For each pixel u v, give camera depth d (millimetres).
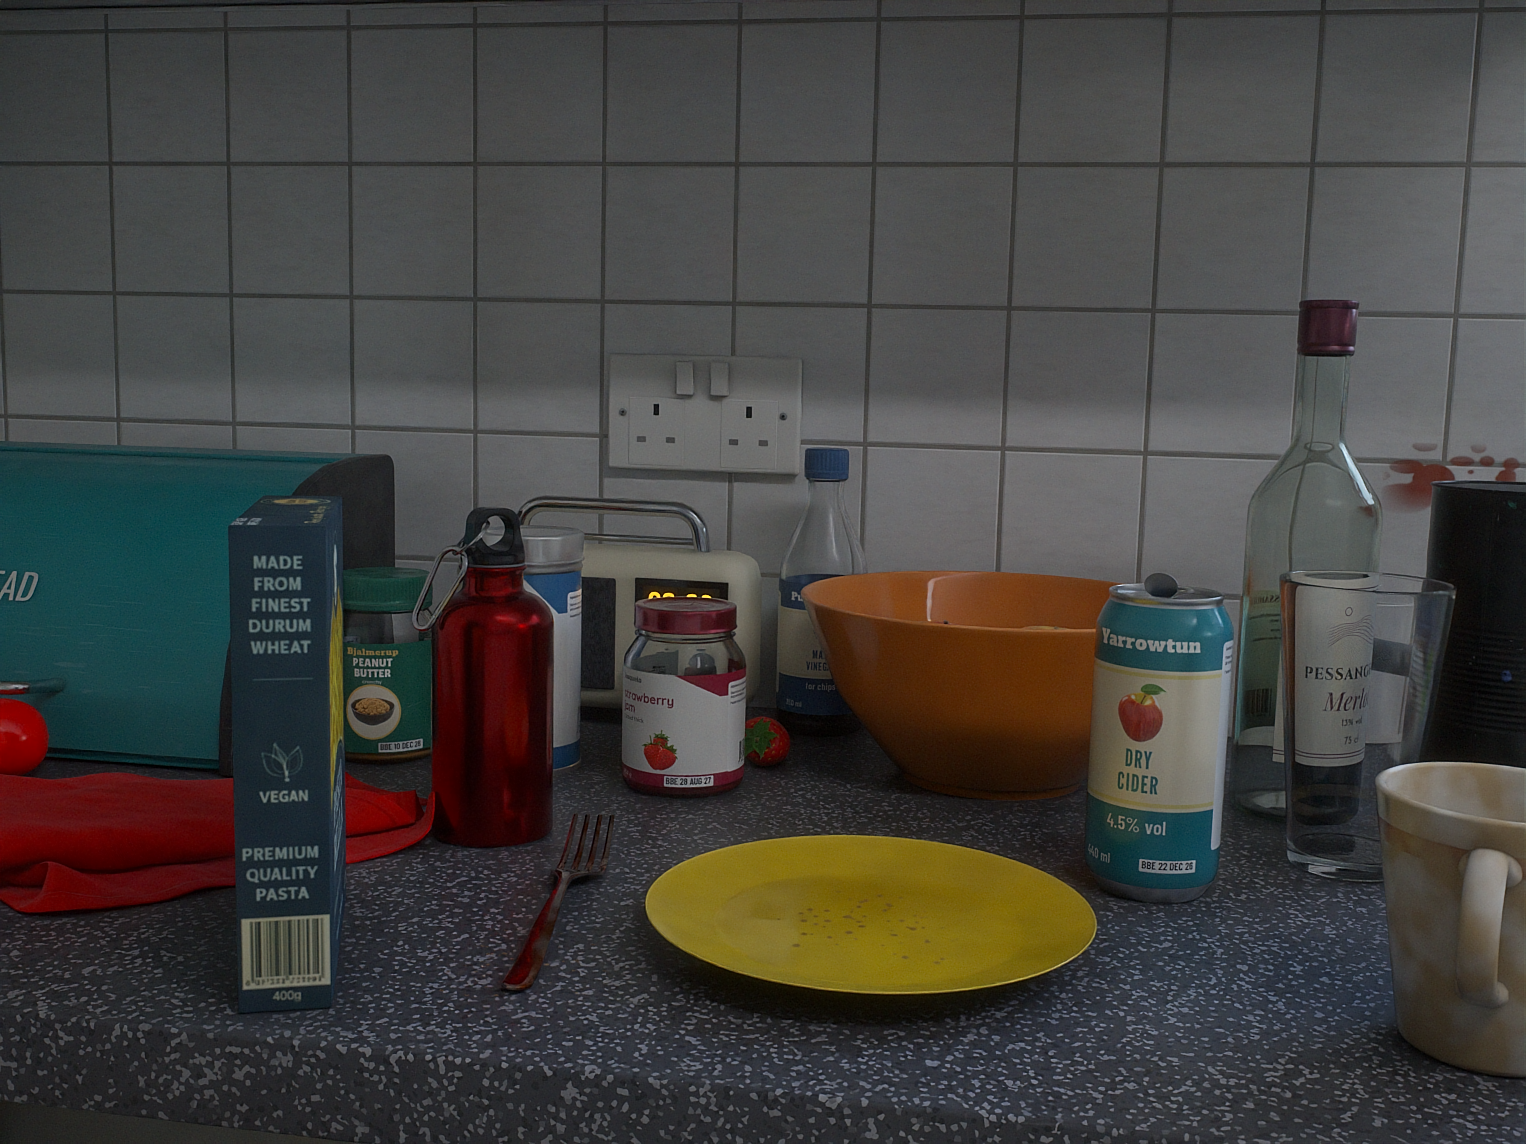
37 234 1212
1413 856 565
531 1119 555
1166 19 1045
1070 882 770
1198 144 1051
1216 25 1040
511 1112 556
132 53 1179
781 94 1096
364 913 702
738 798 906
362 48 1147
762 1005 611
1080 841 838
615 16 1110
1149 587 741
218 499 1004
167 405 1210
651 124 1115
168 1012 590
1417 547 1058
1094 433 1087
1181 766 725
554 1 1116
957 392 1100
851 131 1091
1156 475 1083
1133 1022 603
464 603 793
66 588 963
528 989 621
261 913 587
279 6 1153
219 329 1195
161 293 1199
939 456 1108
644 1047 570
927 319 1098
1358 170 1035
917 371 1104
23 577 972
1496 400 1038
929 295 1096
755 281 1116
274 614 573
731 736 908
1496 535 796
